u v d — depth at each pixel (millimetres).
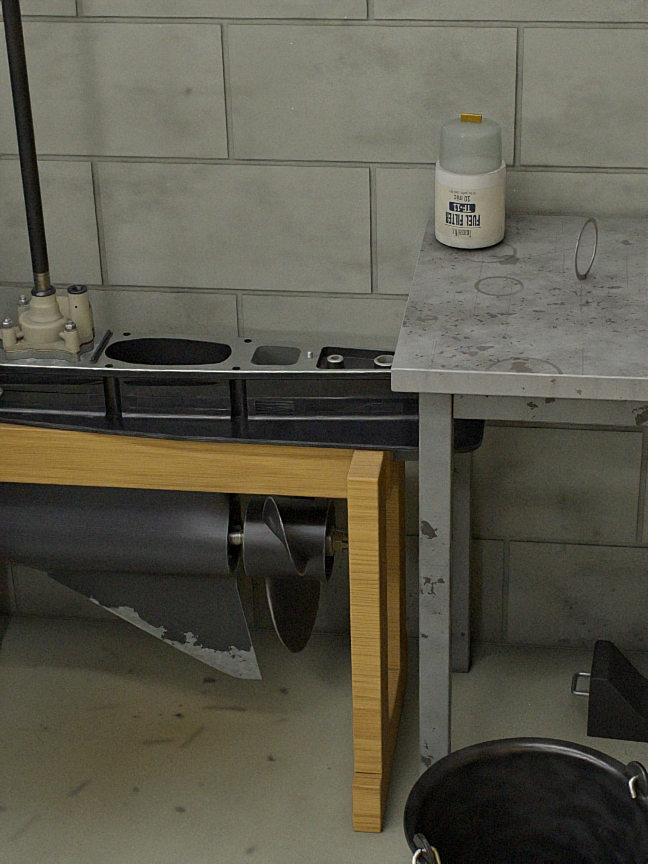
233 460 2305
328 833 2435
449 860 2186
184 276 2585
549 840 2221
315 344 2336
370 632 2300
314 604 2523
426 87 2395
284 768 2561
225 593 2499
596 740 2599
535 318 2141
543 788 2198
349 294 2565
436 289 2227
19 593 2905
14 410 2351
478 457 2661
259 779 2541
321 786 2524
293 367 2277
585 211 2449
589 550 2712
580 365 2024
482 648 2812
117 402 2334
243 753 2594
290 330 2603
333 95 2419
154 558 2421
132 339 2366
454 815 2177
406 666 2727
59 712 2694
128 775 2556
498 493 2686
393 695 2570
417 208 2482
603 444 2620
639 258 2298
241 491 2326
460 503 2606
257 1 2371
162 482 2337
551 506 2684
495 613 2793
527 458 2649
